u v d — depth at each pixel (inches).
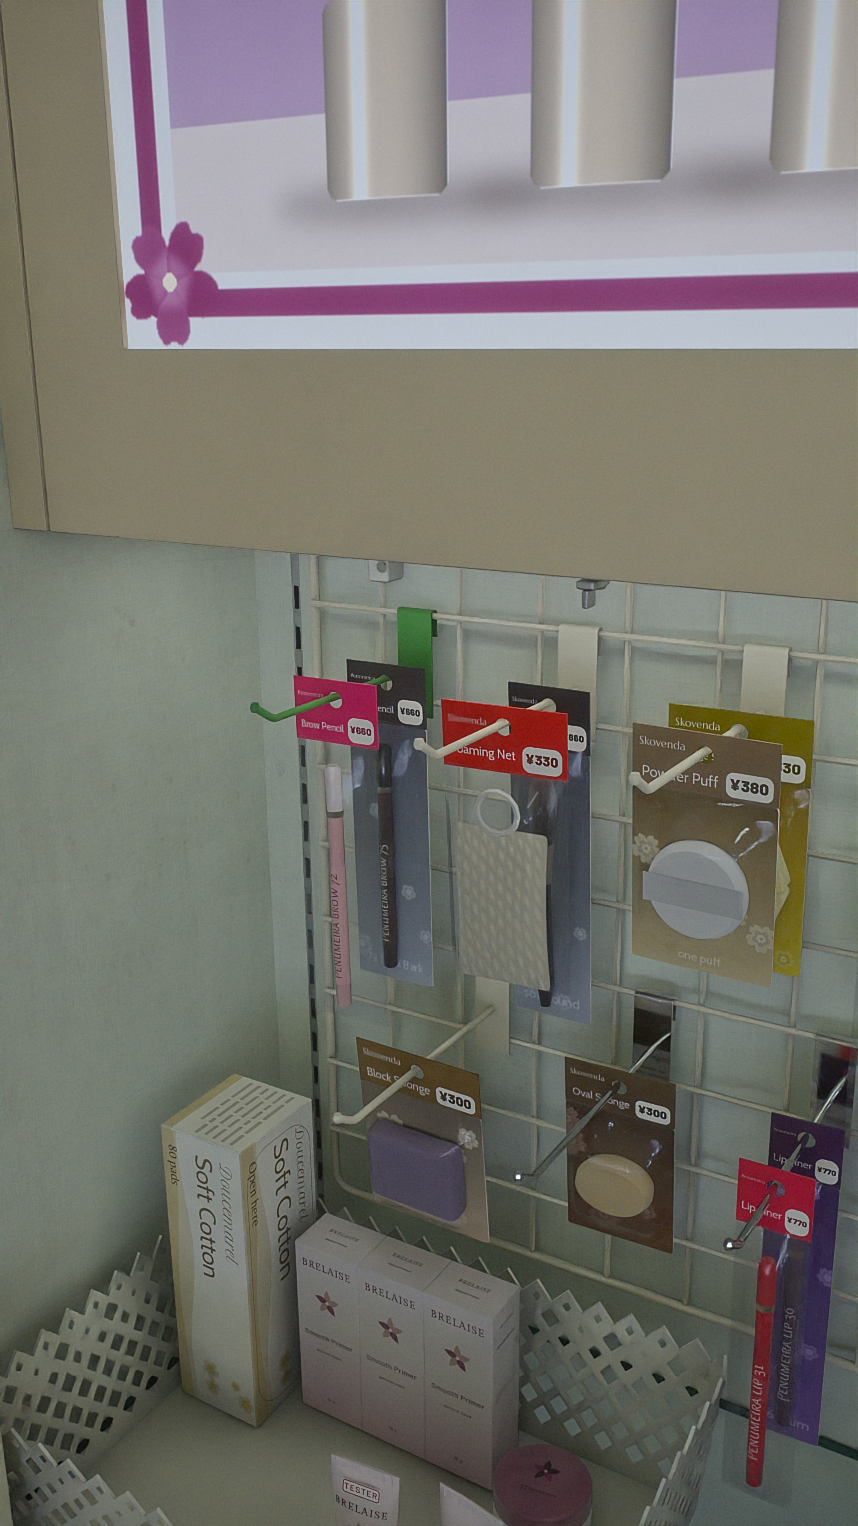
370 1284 30.70
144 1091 33.07
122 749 30.64
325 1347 32.05
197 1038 34.54
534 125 19.81
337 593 32.68
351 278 21.97
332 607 32.01
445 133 20.52
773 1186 25.58
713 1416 28.60
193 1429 32.34
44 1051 29.95
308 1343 32.32
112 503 25.48
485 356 20.93
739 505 19.57
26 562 27.46
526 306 20.61
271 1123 31.12
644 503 20.28
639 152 19.17
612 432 20.23
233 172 22.54
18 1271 30.27
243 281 23.01
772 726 25.88
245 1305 31.30
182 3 22.18
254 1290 31.29
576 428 20.50
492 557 21.79
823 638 26.53
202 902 33.90
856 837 27.86
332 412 22.56
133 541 29.97
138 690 30.81
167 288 23.82
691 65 18.52
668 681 29.02
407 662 31.25
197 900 33.72
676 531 20.14
